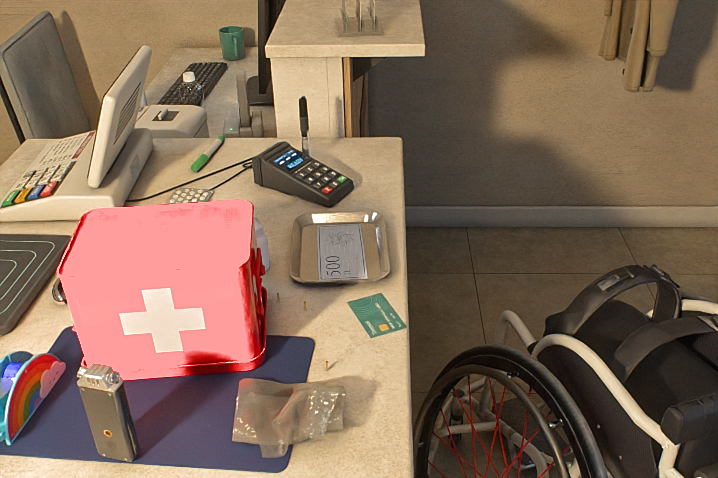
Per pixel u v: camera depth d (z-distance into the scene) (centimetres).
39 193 121.0
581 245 273.4
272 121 195.0
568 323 140.7
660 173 271.6
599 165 270.7
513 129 264.0
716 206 278.0
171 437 81.3
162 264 82.6
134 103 130.1
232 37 232.5
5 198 124.0
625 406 115.9
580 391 132.1
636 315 150.6
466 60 250.4
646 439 112.8
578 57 248.3
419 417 160.7
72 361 92.3
